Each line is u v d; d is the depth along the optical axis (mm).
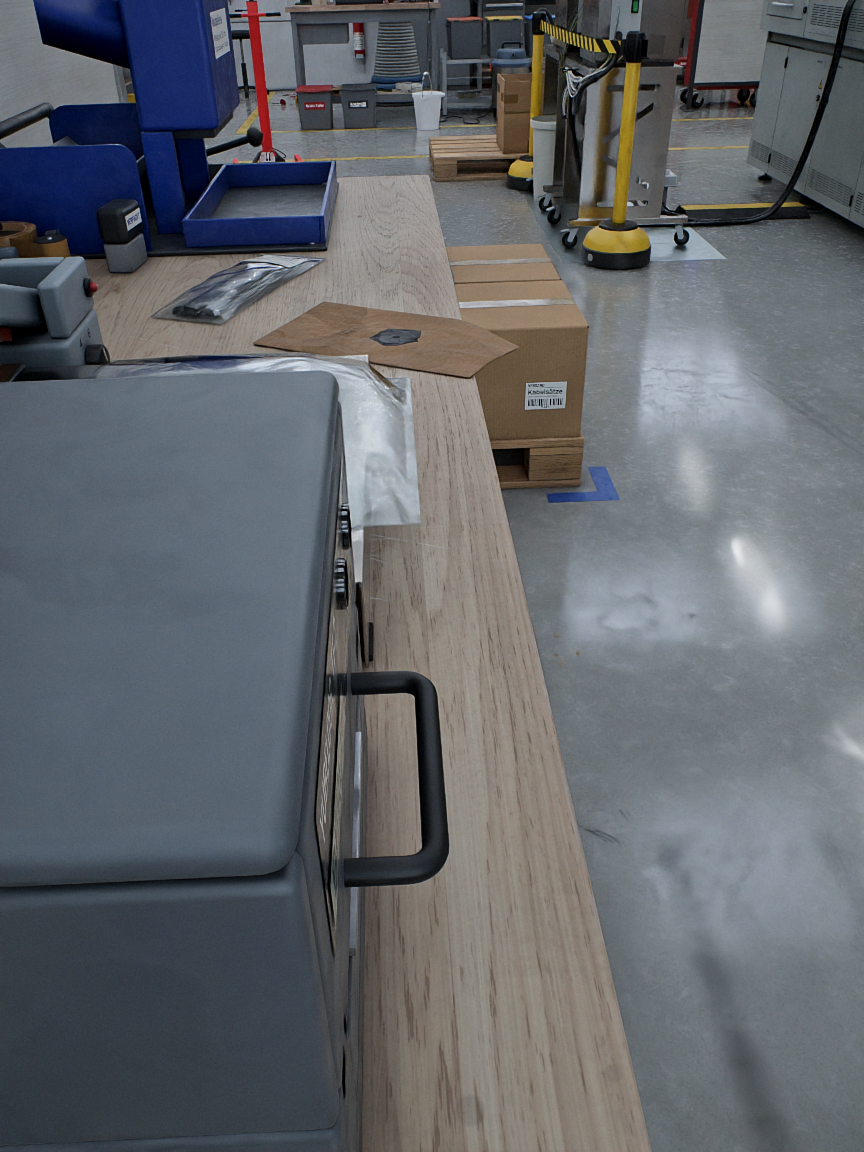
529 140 5508
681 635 1926
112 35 1075
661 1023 1231
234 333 899
